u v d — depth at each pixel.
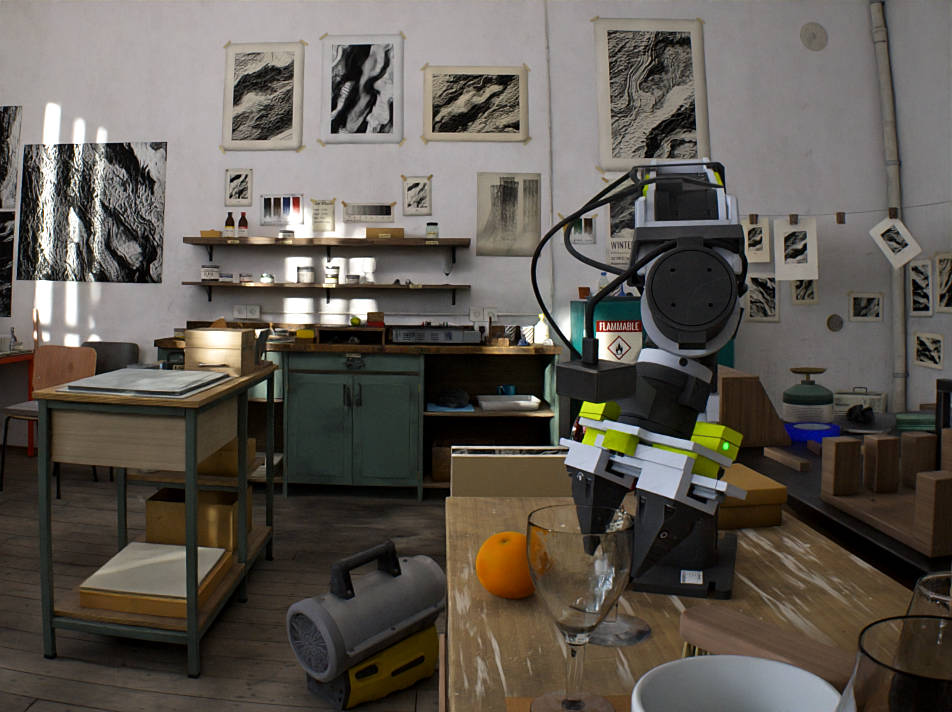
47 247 5.337
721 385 1.502
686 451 0.520
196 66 5.388
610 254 5.005
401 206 5.161
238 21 5.398
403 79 5.251
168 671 2.242
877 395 4.336
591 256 5.020
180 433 2.323
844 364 4.793
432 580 2.275
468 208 5.122
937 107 4.375
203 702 2.062
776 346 4.849
